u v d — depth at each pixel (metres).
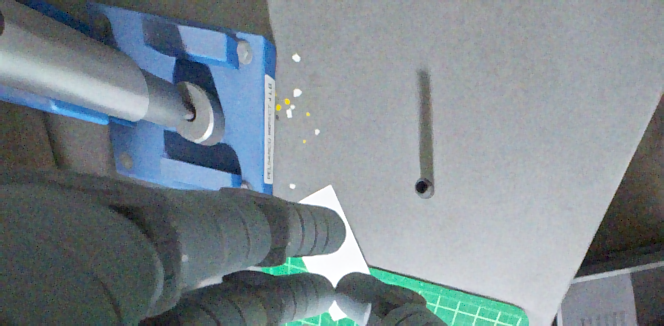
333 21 0.264
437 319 0.137
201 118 0.280
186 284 0.082
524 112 0.262
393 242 0.330
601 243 1.028
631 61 0.236
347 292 0.161
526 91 0.256
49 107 0.190
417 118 0.280
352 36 0.265
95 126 0.345
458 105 0.270
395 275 0.342
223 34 0.250
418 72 0.266
